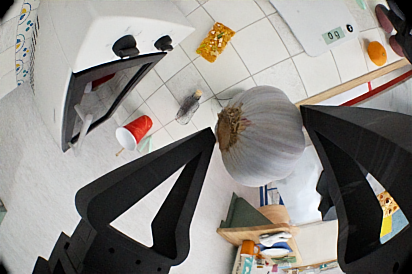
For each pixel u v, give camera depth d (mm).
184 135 450
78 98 169
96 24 78
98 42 104
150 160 52
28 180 197
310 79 249
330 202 348
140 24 128
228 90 331
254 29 234
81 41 86
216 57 286
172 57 322
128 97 435
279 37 226
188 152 69
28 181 196
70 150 354
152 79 373
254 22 225
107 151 471
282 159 52
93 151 425
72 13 67
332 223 1556
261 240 628
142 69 304
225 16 234
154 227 62
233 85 322
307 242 1620
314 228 1727
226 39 255
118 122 522
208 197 838
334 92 238
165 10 175
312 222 1866
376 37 98
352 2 85
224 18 237
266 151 53
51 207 239
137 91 413
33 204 187
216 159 1046
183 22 213
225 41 258
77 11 66
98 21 76
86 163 391
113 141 503
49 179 264
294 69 253
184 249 57
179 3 235
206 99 363
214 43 271
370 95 191
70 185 321
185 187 68
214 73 318
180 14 221
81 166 373
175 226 56
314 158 328
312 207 430
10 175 136
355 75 190
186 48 300
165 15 168
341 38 154
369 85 538
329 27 155
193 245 616
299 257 797
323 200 384
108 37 109
